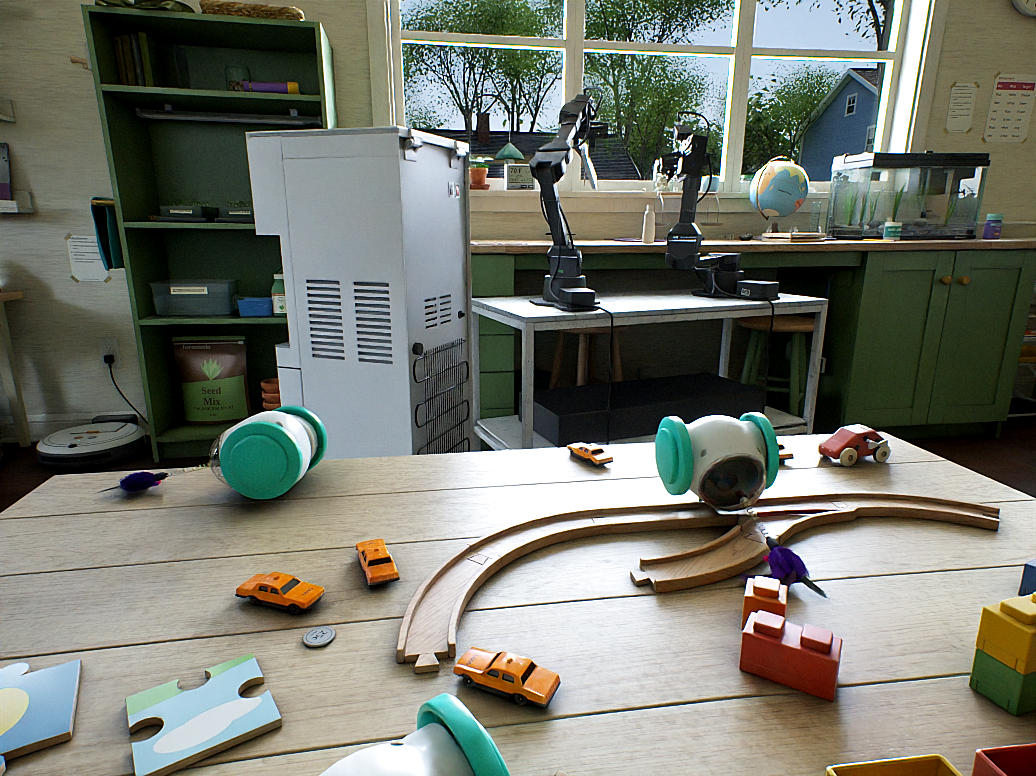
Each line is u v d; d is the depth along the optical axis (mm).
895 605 577
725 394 2178
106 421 2648
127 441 2447
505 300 2082
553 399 2106
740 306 1999
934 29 2870
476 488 819
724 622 549
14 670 484
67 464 2341
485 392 2330
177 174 2529
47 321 2592
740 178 2948
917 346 2582
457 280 1488
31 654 511
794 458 931
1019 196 3149
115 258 2301
